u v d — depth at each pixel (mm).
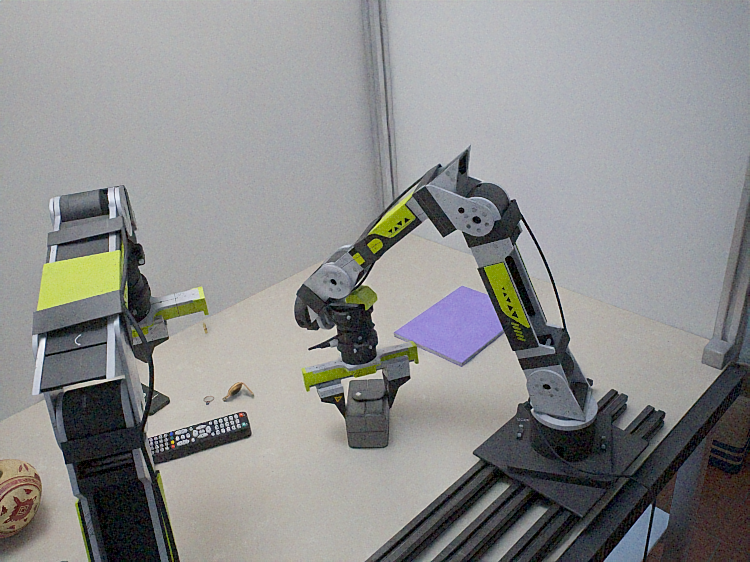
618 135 1253
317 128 1551
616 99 1227
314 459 1094
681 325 1317
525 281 936
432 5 1438
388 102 1629
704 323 1280
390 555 888
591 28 1208
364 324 1037
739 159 1116
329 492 1031
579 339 1319
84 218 708
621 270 1364
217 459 1111
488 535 906
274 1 1373
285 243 1589
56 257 651
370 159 1701
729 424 1821
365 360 1054
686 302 1289
